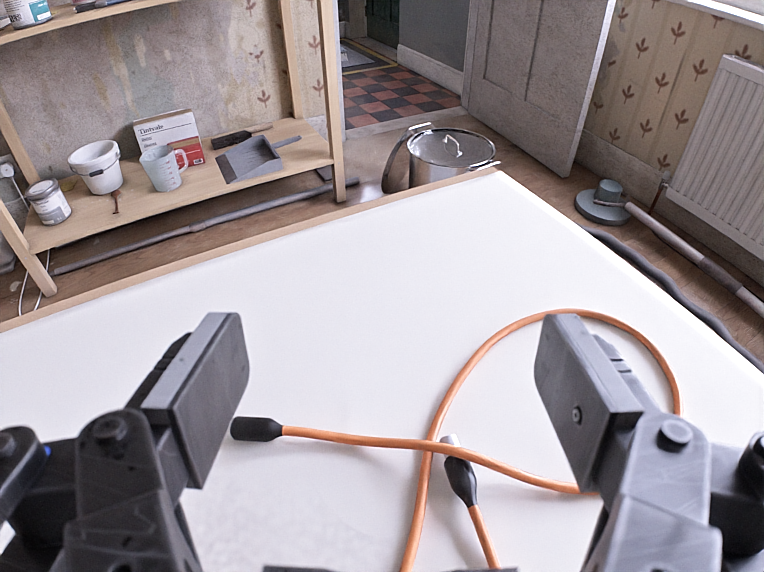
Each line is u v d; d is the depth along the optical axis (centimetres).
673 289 134.5
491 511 22.4
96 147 148.6
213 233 162.6
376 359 29.9
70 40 133.3
